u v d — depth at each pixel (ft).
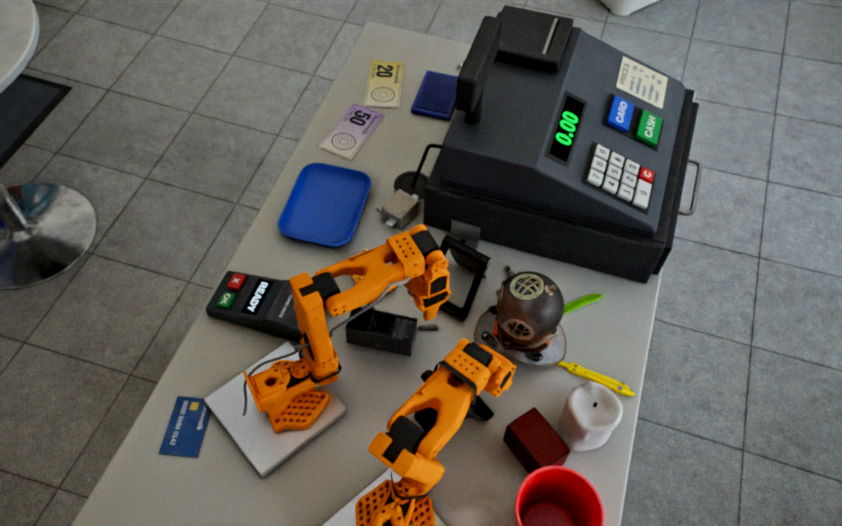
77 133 8.593
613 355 3.657
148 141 8.544
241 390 3.483
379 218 4.125
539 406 3.501
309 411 3.370
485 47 3.315
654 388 6.871
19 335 7.130
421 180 4.281
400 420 2.541
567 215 3.715
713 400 6.815
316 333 2.935
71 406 6.731
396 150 4.414
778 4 9.963
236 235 7.811
